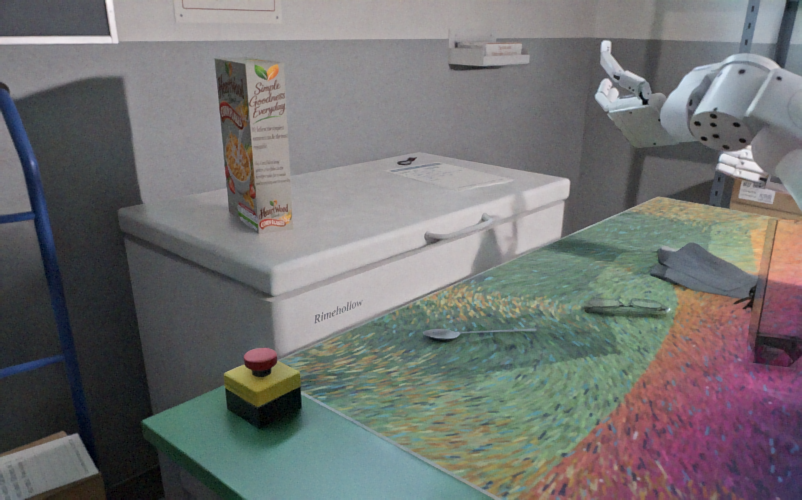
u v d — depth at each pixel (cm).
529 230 171.6
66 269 148.0
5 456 119.7
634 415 84.9
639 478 73.1
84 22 136.0
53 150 139.3
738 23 253.2
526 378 93.3
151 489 180.7
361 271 129.0
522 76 259.2
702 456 77.1
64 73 136.8
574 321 111.4
